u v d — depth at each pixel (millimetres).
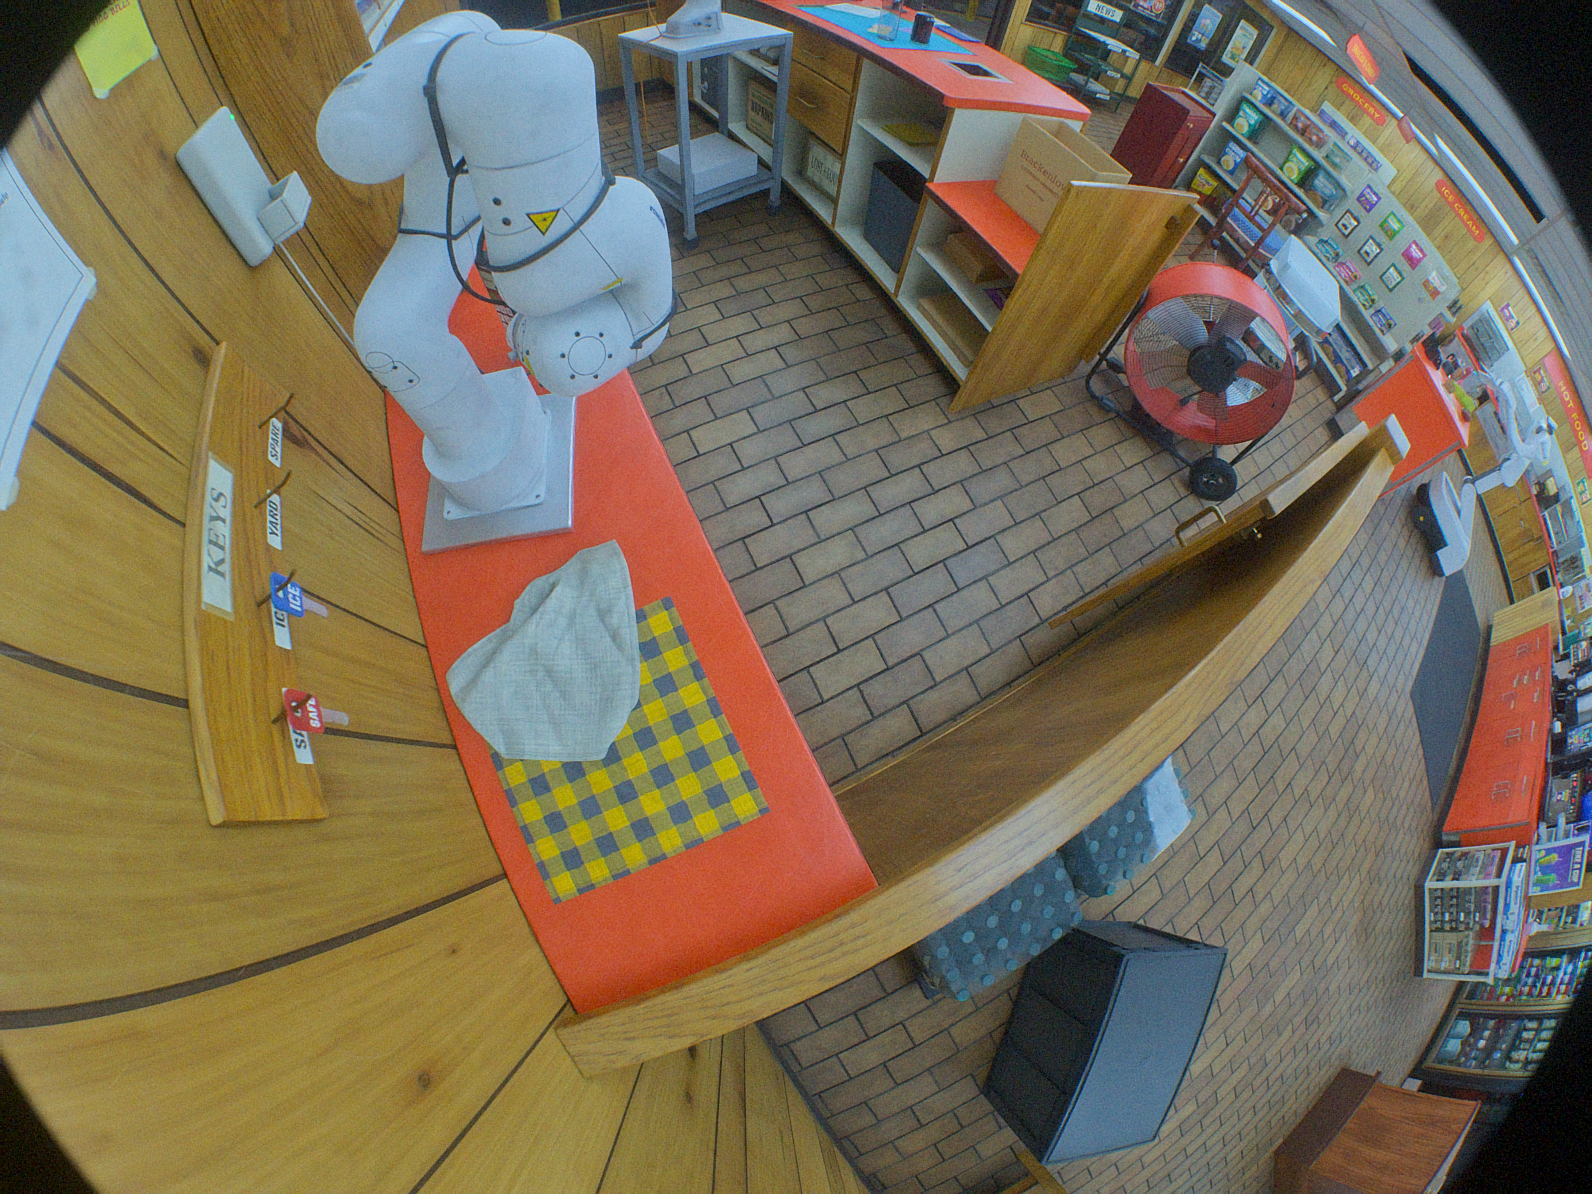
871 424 1680
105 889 75
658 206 303
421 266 322
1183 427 1590
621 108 2313
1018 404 1751
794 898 478
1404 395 1346
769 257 1893
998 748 827
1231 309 1099
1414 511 1857
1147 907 1286
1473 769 1213
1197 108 1591
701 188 1684
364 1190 99
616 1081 407
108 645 122
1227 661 506
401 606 503
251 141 250
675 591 557
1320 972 1158
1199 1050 1111
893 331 1807
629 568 561
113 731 113
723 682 534
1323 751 1445
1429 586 1777
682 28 1067
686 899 473
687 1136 443
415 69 136
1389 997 1035
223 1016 103
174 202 154
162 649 164
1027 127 979
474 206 334
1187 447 1779
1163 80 2877
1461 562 1526
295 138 295
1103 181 936
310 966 179
